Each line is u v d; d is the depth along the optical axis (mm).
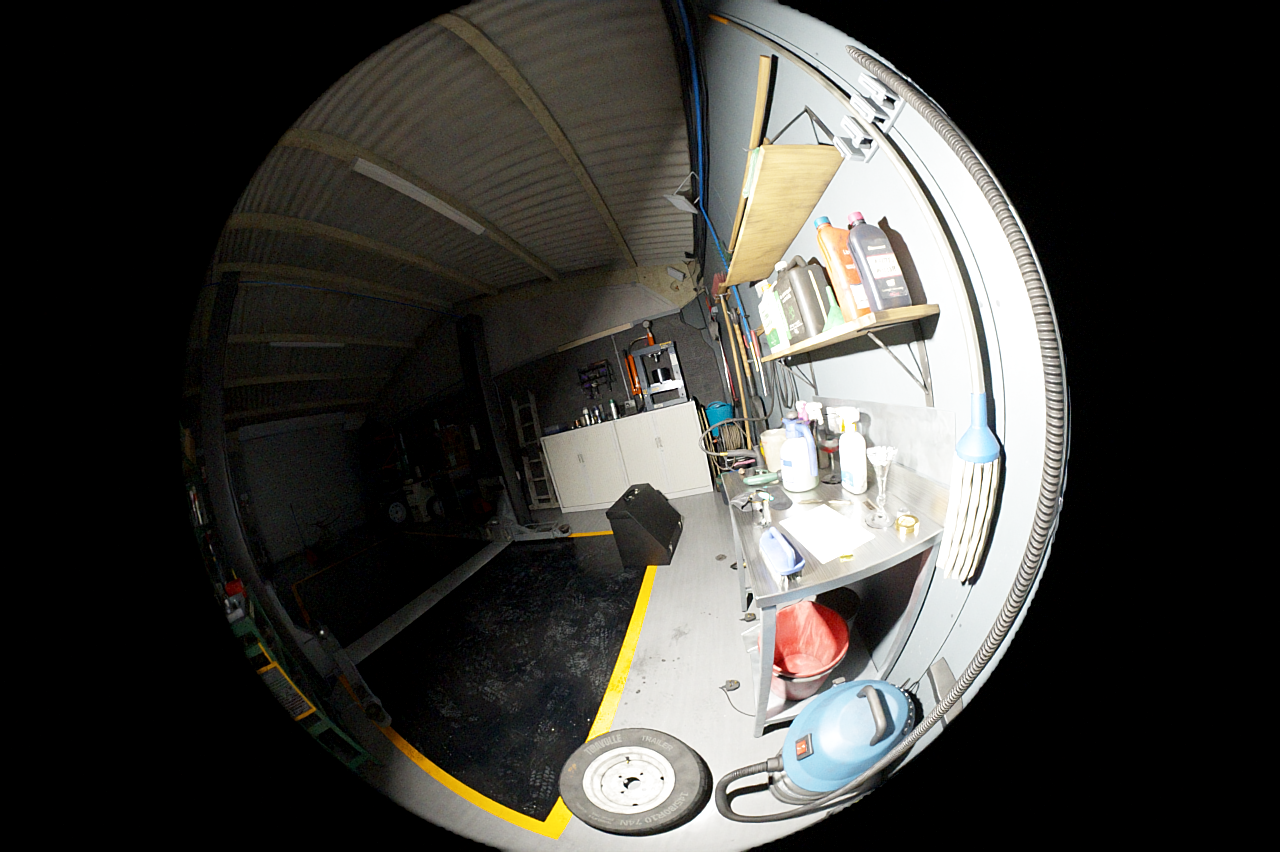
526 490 4180
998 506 129
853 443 563
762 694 414
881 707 138
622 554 1920
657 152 1375
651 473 3122
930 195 136
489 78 541
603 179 1728
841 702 235
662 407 3180
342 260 1763
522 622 1410
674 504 2899
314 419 3694
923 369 330
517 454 4134
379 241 1757
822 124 256
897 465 459
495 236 2209
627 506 1917
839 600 659
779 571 400
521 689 859
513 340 3915
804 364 987
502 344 3976
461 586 1911
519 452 3825
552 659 1074
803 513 603
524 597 1701
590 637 1223
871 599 552
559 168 1530
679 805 197
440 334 4322
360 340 3286
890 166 181
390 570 2237
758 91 301
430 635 1228
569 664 1031
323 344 2549
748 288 1433
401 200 1341
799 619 646
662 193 1912
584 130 1156
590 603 1542
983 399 159
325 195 744
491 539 2858
